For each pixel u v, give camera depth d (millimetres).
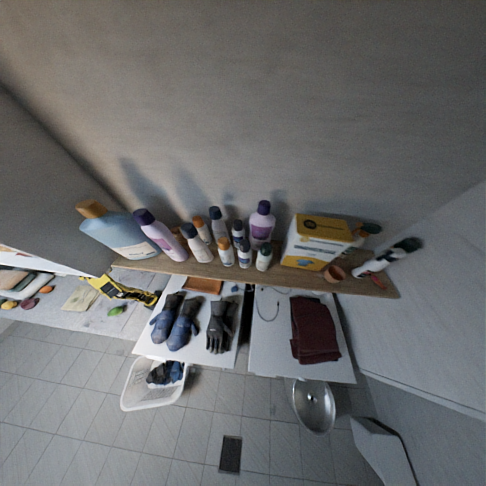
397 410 1021
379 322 599
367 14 184
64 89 285
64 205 415
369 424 1092
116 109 308
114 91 282
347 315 806
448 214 410
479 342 325
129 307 987
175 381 1268
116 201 574
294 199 475
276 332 736
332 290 522
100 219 394
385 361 550
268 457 1046
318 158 355
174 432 1108
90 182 475
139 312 972
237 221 519
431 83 228
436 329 408
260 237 545
